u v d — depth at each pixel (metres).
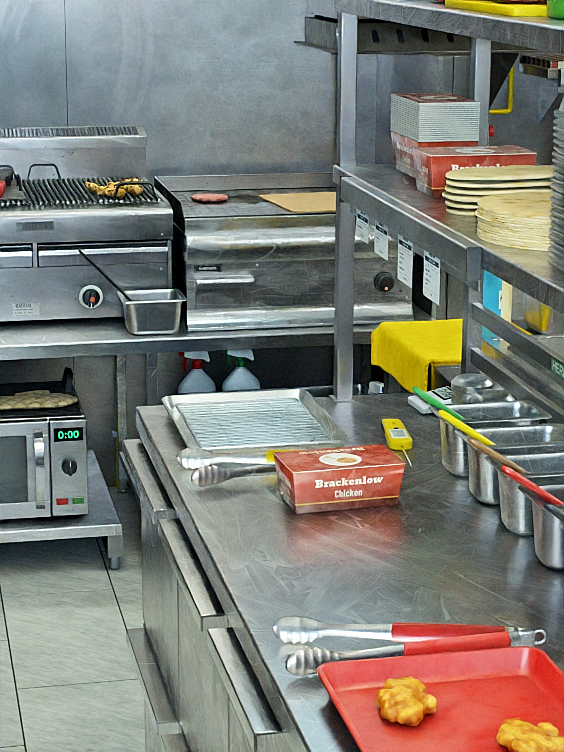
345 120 3.094
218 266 4.791
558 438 2.694
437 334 3.917
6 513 4.826
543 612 2.228
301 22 5.411
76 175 5.271
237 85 5.417
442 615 2.217
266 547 2.457
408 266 2.678
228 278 4.765
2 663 4.282
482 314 3.169
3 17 5.221
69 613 4.597
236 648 2.243
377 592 2.292
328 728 1.902
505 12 2.298
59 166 5.254
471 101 2.931
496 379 3.110
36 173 5.245
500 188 2.588
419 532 2.521
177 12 5.325
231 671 2.173
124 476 5.560
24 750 3.830
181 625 2.778
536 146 5.668
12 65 5.259
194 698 2.678
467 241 2.388
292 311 4.864
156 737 3.157
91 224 4.790
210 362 5.613
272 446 2.861
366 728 1.897
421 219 2.567
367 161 5.562
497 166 2.763
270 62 5.421
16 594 4.726
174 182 5.330
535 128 5.652
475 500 2.664
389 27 5.033
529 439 2.699
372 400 3.226
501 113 5.596
